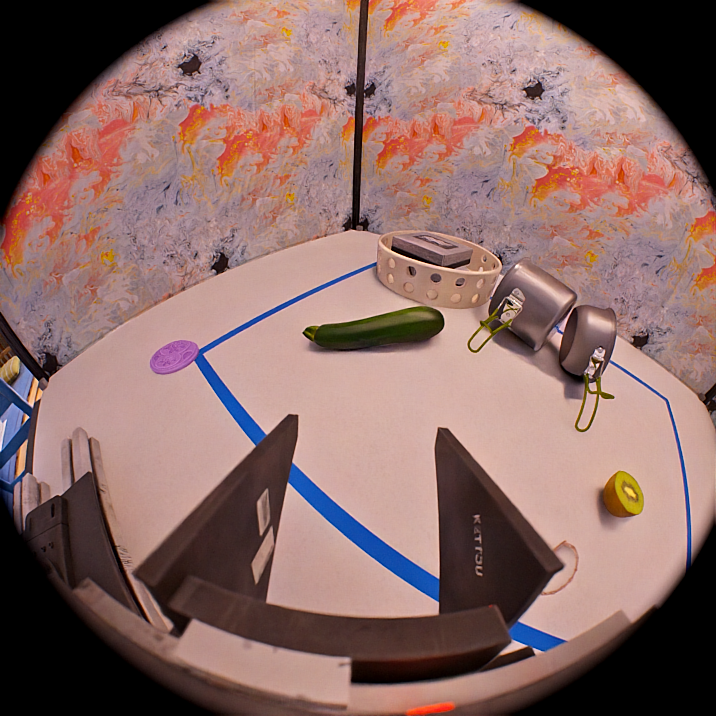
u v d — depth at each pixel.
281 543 0.153
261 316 0.381
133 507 0.143
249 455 0.057
